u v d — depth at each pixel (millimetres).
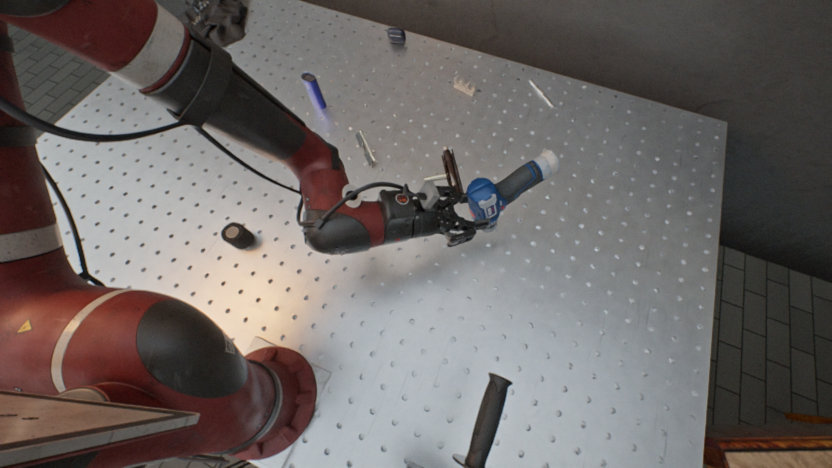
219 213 845
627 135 946
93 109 992
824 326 1451
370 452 631
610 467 620
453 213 620
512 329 724
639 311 739
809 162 1094
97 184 882
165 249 804
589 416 655
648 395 670
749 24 852
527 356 701
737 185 1282
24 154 358
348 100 1004
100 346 336
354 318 735
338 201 521
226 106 381
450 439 639
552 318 734
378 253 798
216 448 458
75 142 940
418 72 1053
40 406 258
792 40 845
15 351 334
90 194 869
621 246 804
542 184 878
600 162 907
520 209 847
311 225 491
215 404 399
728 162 1213
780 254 1505
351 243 517
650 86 1089
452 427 647
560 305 745
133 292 390
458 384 679
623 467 620
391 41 1099
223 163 909
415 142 937
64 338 335
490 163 907
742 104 1023
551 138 942
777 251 1497
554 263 787
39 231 371
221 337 408
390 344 712
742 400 1332
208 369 382
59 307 356
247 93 396
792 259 1502
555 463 623
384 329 725
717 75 982
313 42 1113
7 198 343
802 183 1167
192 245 808
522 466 621
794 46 853
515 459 625
